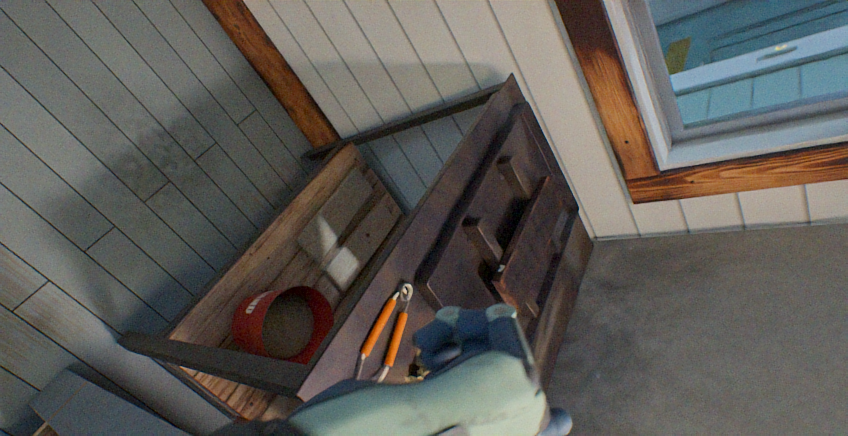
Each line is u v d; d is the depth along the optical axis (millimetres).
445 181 804
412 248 728
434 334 197
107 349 1096
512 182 936
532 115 1012
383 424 138
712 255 1037
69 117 1078
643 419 853
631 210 1173
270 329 1007
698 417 807
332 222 1286
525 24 966
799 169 900
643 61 958
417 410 144
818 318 823
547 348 1022
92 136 1109
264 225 1190
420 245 742
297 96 1431
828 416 711
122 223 1140
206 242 1287
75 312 1057
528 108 1003
